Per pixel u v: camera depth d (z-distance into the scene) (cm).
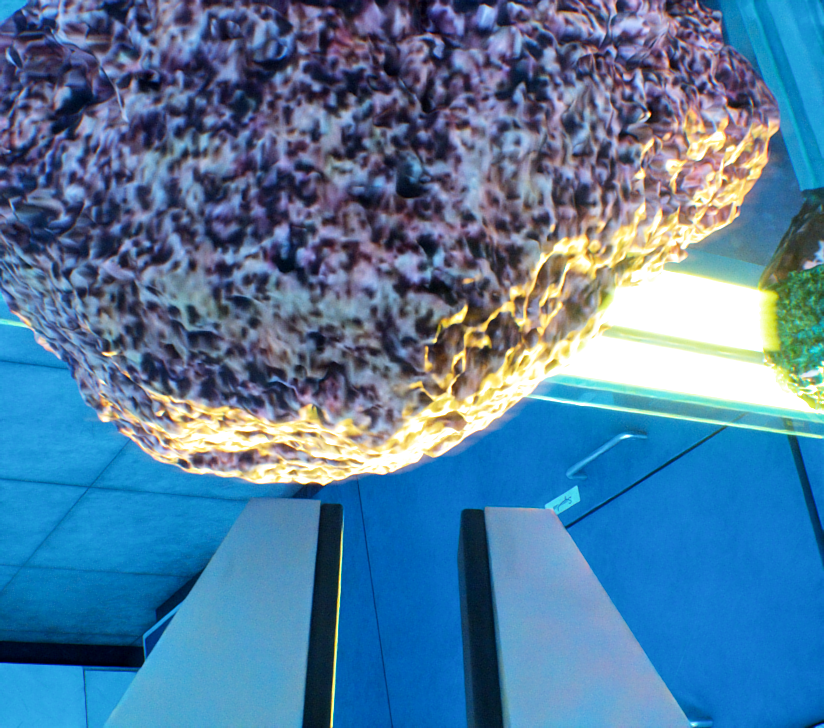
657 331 32.7
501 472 204.1
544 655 10.0
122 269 15.1
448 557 224.1
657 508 174.4
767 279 26.2
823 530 150.7
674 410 173.9
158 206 15.0
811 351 24.3
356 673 244.4
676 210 17.7
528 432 199.7
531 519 11.8
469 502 220.9
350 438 15.7
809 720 148.7
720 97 18.9
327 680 10.0
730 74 20.7
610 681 9.7
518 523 11.7
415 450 18.6
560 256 16.1
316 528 11.5
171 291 14.9
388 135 14.8
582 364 33.5
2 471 256.6
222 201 14.7
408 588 233.2
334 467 18.2
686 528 169.4
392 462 19.0
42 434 245.2
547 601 10.6
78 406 237.6
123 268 15.1
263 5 14.4
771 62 45.2
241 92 14.5
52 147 15.5
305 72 14.5
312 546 11.2
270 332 15.0
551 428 195.2
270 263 14.7
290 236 14.7
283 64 14.6
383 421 15.4
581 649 10.1
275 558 11.0
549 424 195.7
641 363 34.0
